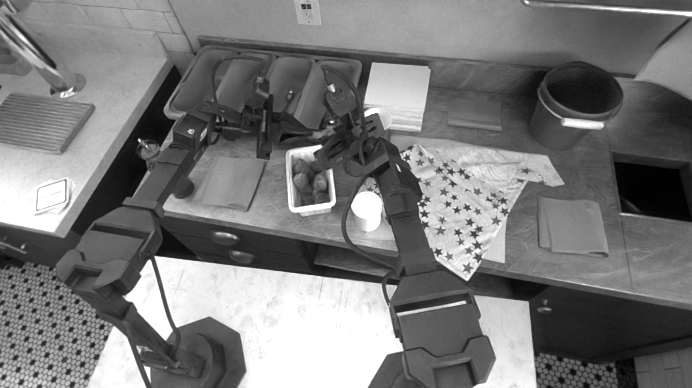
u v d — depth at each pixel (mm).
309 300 883
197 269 941
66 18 1274
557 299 959
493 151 1006
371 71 1075
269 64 1166
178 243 1543
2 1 936
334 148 698
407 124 1056
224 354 826
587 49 968
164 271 944
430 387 384
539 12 912
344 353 819
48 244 1341
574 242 868
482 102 1111
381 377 783
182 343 774
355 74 1073
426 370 393
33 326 1768
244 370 807
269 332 852
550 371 1533
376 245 905
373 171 601
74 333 1739
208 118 676
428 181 984
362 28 1058
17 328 1768
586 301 949
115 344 861
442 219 926
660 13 616
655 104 1042
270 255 1169
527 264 857
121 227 542
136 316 567
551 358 1556
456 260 871
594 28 917
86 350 1696
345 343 830
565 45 972
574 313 1050
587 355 1446
